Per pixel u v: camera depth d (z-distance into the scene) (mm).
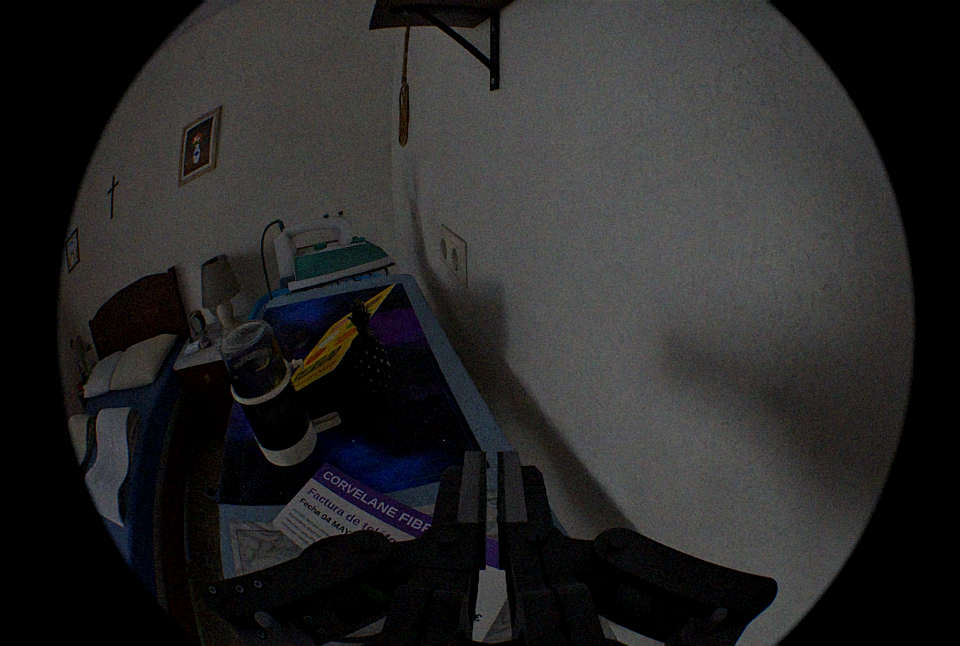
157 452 598
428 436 339
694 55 99
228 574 135
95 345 598
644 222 199
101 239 476
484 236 471
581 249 273
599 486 297
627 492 255
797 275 97
